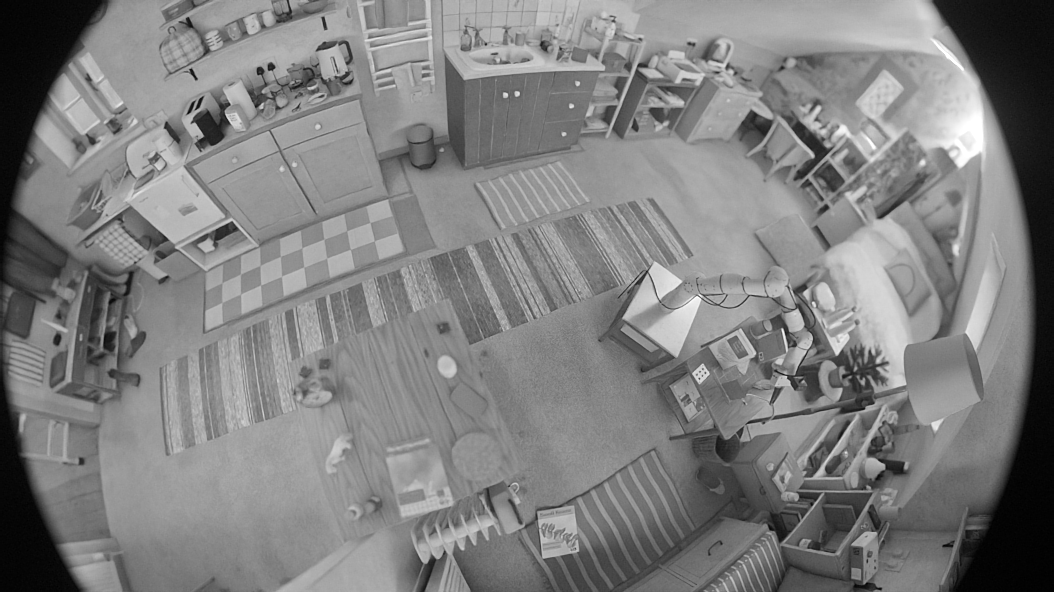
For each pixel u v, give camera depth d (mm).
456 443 927
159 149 986
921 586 416
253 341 1661
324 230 2037
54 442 924
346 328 1785
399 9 1294
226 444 1392
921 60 1141
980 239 906
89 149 842
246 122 1201
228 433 1420
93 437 1103
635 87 2359
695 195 2647
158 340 1527
